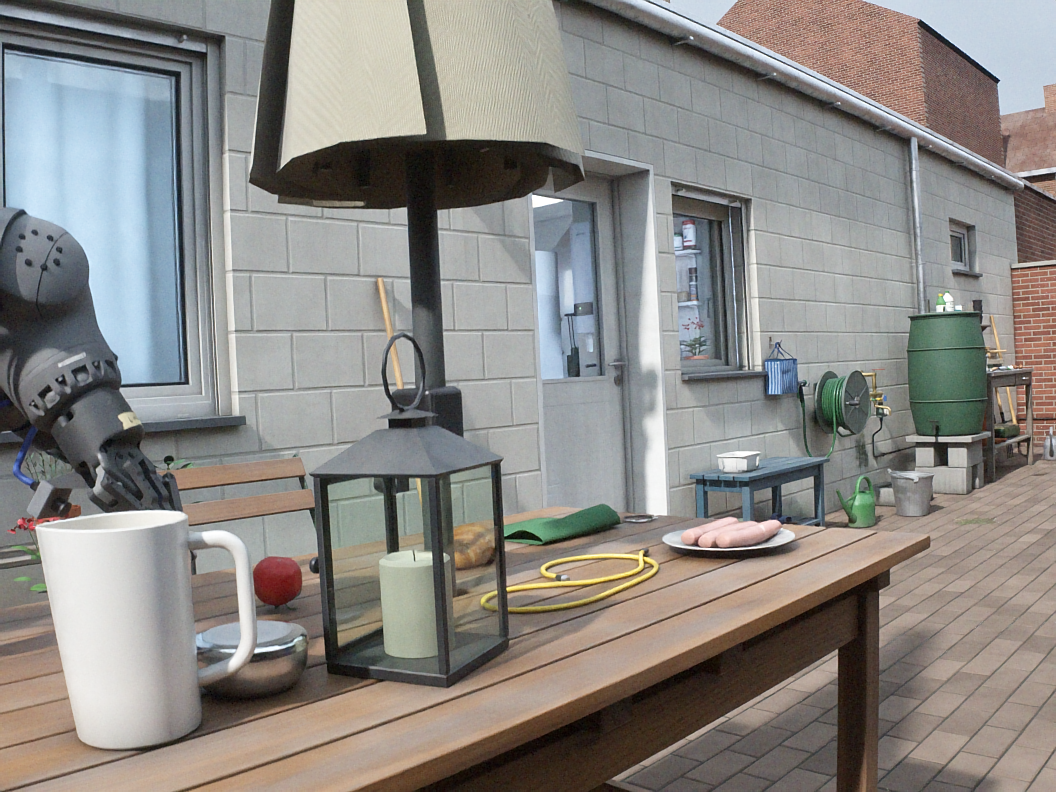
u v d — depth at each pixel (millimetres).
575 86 4208
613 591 1097
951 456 6409
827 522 5620
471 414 3709
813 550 1279
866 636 1265
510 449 3861
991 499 6019
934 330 6390
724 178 5105
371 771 618
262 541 3031
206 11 2900
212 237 2970
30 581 2490
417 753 647
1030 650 2881
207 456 2897
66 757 645
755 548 1249
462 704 746
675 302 4729
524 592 1137
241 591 720
